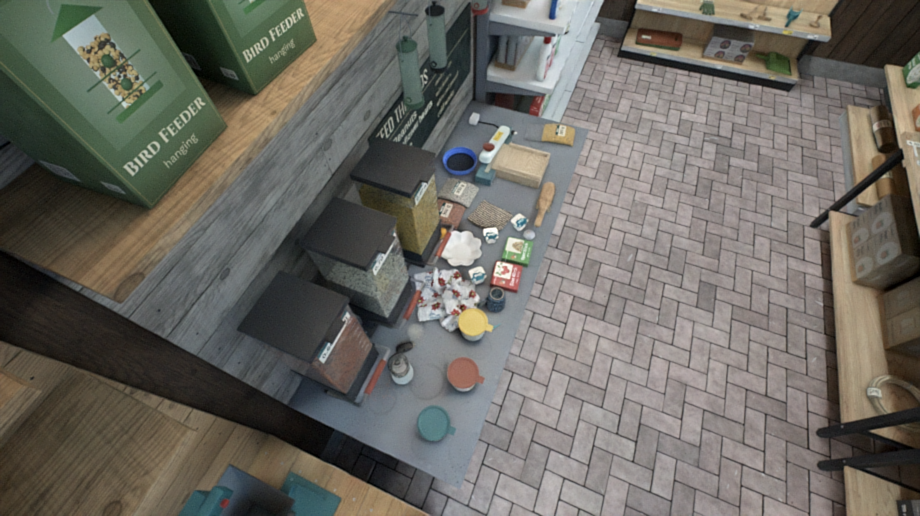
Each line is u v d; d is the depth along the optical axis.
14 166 0.576
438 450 1.449
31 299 0.666
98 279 0.487
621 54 3.955
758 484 2.085
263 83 0.662
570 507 2.057
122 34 0.450
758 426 2.225
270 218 1.108
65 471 0.652
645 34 3.832
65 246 0.514
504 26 2.109
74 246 0.514
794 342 2.462
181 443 0.669
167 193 0.555
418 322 1.706
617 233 2.912
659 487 2.090
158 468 0.650
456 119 2.278
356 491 1.391
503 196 2.045
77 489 0.638
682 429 2.229
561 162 2.153
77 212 0.542
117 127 0.472
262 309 0.975
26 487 0.641
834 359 2.402
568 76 2.939
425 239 1.439
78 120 0.433
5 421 0.418
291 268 1.272
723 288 2.664
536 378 2.397
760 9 3.421
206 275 0.965
